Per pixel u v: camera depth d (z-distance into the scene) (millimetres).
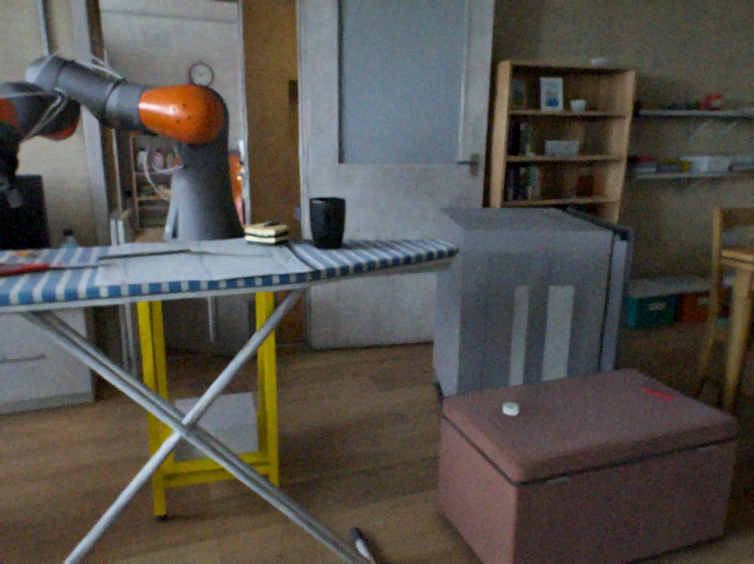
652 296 3614
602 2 3435
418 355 3170
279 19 4333
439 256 1351
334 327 3204
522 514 1457
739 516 1889
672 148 3858
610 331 2085
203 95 1650
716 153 3995
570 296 2040
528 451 1472
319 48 2853
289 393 2697
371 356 3148
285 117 4501
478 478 1599
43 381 2486
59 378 2505
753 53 3906
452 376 2195
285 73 4428
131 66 6445
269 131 4500
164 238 1768
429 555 1687
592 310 2054
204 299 3096
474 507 1633
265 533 1769
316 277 1144
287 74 4433
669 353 3254
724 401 2271
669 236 4022
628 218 3865
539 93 3392
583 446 1501
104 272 1094
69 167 2682
